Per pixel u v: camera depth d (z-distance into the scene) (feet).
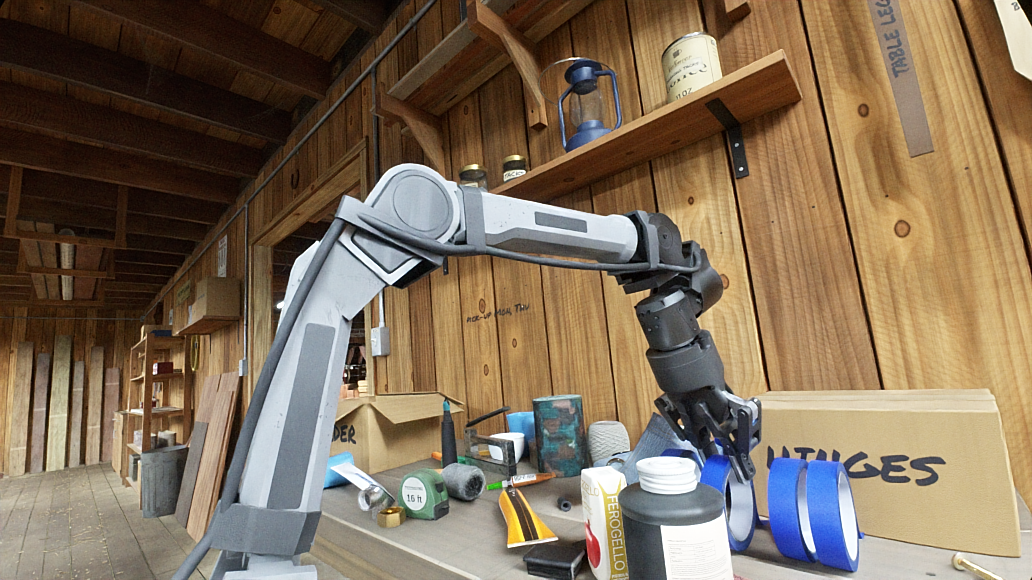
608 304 3.391
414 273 1.136
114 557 9.154
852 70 2.369
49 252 11.604
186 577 0.672
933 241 2.110
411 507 2.150
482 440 3.040
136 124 8.698
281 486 0.767
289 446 0.785
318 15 6.733
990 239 1.974
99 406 23.297
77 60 6.667
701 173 2.929
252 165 10.230
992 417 1.307
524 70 3.721
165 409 14.328
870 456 1.524
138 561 8.839
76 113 8.038
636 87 3.306
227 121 8.151
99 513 12.771
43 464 21.824
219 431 10.303
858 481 1.546
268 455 0.766
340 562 2.531
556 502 2.203
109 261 13.864
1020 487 1.860
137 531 10.801
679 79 2.630
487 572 1.512
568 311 3.659
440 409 3.452
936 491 1.394
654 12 3.228
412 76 4.317
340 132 7.072
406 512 2.166
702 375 1.458
